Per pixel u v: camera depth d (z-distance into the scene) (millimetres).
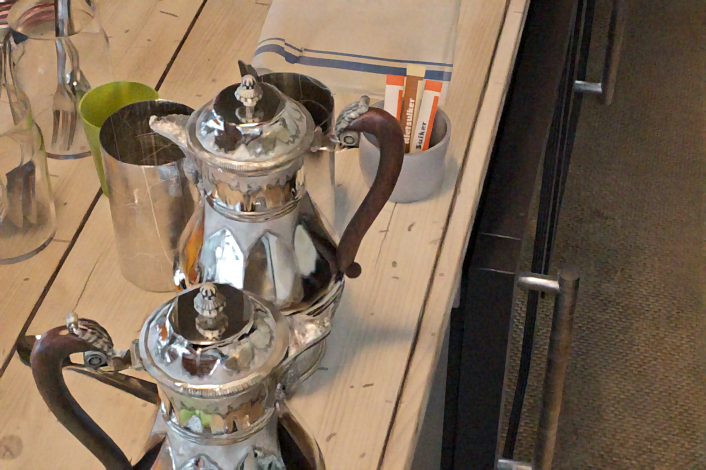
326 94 1195
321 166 1183
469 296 1425
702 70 3093
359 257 1243
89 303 1205
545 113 1572
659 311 2568
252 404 864
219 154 988
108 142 1173
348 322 1187
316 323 873
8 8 1467
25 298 1210
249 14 1514
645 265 2655
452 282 1221
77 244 1258
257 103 998
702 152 2892
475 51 1464
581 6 2038
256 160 984
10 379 1143
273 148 987
